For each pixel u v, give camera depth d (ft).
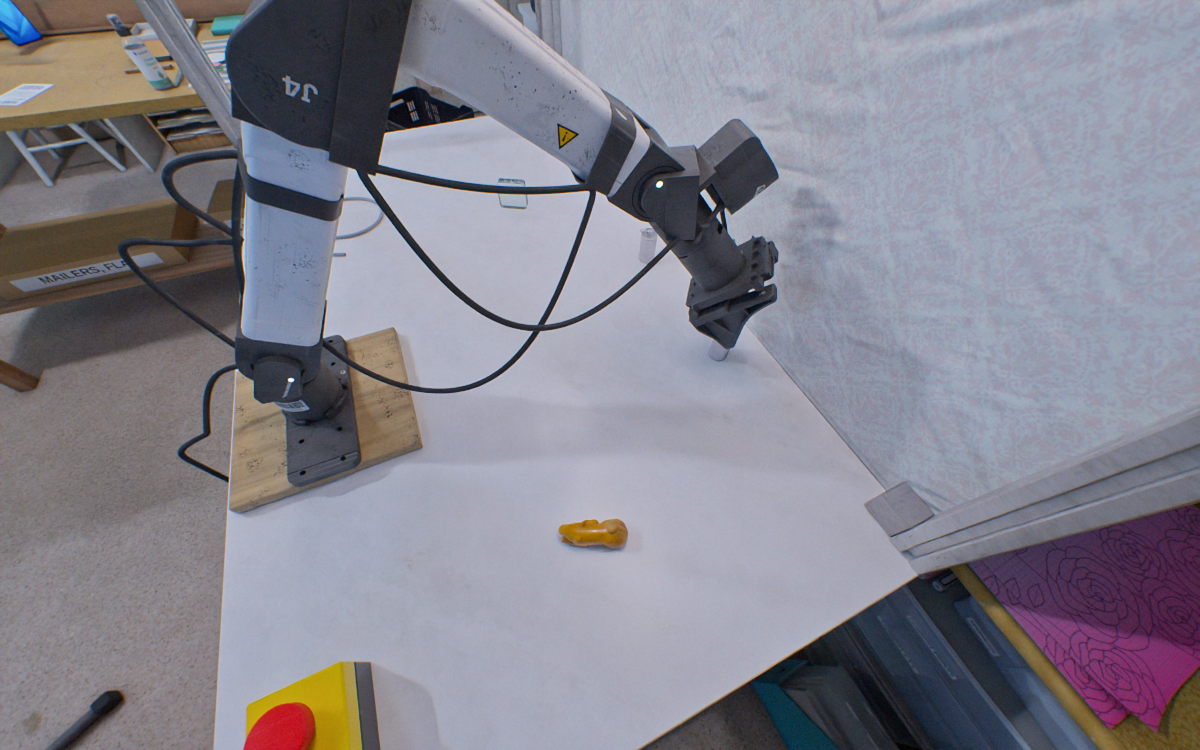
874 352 1.412
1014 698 1.953
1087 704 1.329
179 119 7.310
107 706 3.105
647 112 2.202
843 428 1.656
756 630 1.289
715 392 1.789
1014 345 1.037
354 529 1.429
